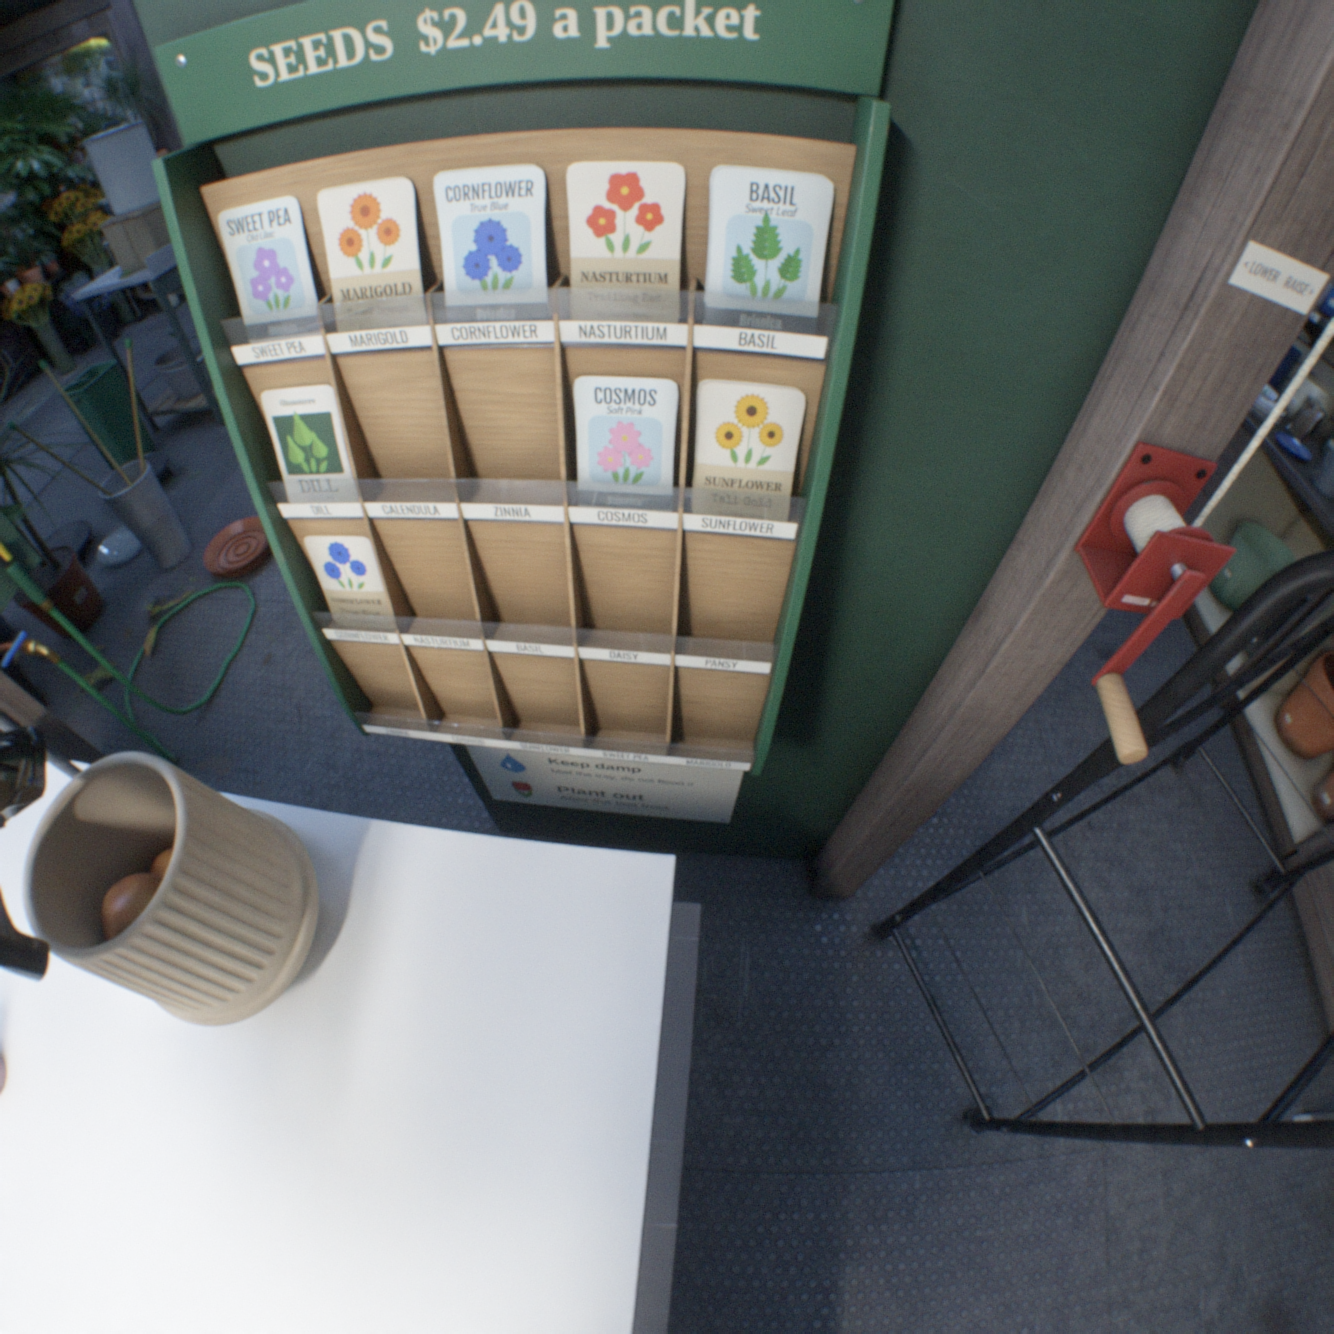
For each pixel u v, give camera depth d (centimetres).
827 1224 97.8
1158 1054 55.9
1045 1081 111.8
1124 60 23.6
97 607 185.1
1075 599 53.0
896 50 26.6
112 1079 45.6
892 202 35.1
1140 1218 91.0
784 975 128.6
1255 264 25.4
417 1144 46.6
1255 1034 111.3
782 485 47.9
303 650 177.5
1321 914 116.2
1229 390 32.8
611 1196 45.0
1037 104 27.4
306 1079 48.9
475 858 63.3
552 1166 46.3
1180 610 42.0
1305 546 164.5
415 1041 52.2
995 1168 101.9
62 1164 39.5
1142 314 35.4
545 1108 49.4
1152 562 38.6
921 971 128.3
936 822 149.5
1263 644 151.3
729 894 139.4
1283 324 27.8
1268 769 149.6
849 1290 89.5
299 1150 44.9
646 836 138.6
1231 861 139.6
